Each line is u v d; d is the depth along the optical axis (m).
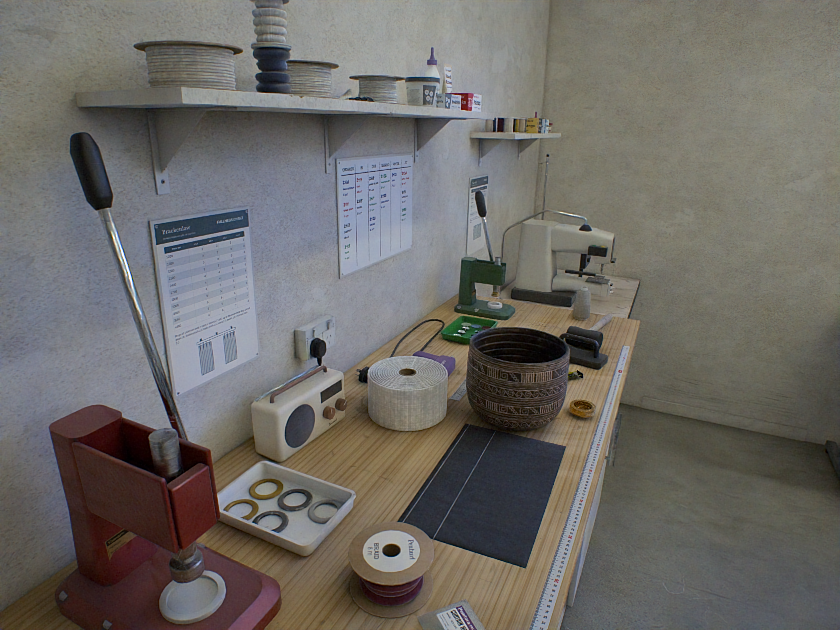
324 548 0.827
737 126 2.498
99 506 0.651
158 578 0.717
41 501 0.730
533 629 0.694
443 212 1.864
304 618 0.705
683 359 2.927
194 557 0.667
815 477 2.470
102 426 0.661
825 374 2.640
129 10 0.732
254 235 1.040
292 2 1.024
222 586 0.700
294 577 0.771
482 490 0.967
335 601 0.732
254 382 1.109
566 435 1.147
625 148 2.742
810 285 2.558
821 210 2.448
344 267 1.342
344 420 1.191
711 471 2.520
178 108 0.755
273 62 0.779
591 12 2.620
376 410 1.166
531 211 2.987
